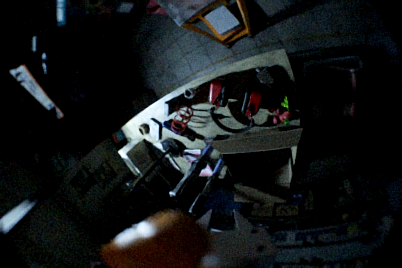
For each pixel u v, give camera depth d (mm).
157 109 652
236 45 901
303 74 236
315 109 305
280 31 537
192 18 297
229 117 453
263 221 1200
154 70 1614
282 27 492
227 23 582
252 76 318
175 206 1934
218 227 1902
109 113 3855
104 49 1760
